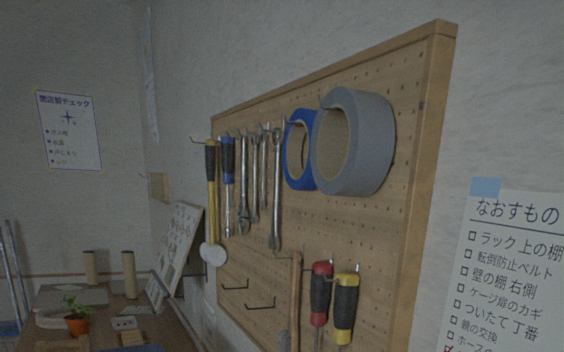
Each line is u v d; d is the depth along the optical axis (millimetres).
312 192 654
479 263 410
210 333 1543
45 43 2248
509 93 359
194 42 1242
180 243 1465
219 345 1444
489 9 366
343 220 584
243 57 904
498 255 389
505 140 368
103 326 1985
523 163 356
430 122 420
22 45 2210
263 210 851
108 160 2571
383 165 464
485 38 373
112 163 2586
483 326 415
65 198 2541
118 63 2422
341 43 572
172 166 1812
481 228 402
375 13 501
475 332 425
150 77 2023
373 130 441
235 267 1079
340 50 576
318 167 517
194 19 1211
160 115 1921
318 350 705
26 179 2421
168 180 1942
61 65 2311
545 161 339
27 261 2568
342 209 581
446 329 461
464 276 429
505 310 390
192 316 1835
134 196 2707
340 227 592
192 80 1319
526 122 349
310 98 622
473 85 391
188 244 1369
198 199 1451
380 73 473
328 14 591
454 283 442
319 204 638
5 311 2609
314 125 514
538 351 365
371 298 545
